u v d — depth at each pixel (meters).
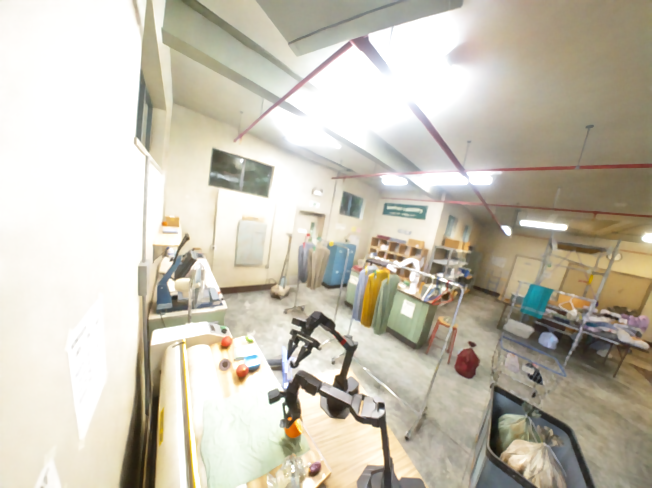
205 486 0.577
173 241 1.869
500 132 1.944
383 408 0.671
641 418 2.321
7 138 0.200
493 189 3.817
